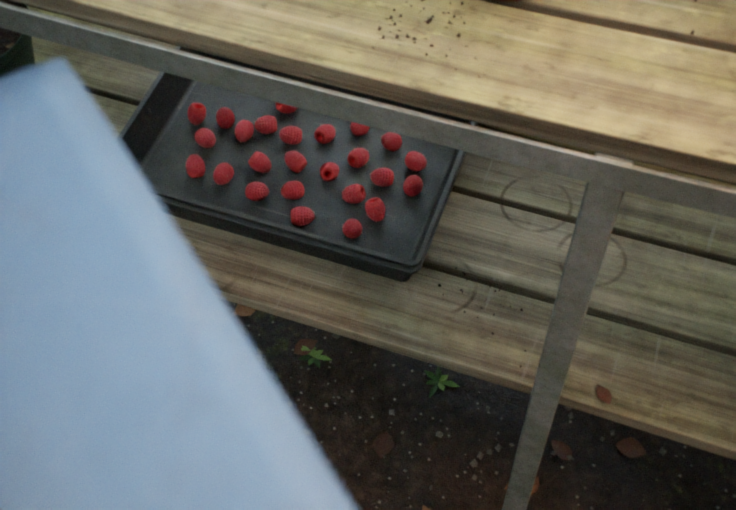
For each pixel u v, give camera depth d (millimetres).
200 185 1156
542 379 872
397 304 1076
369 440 1374
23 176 210
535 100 644
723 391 1013
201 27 688
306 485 170
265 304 1080
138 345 187
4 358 186
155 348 186
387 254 1038
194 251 1121
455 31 682
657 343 1045
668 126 629
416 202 1136
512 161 667
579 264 730
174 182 1159
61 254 199
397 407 1400
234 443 175
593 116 635
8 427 177
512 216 1141
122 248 199
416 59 668
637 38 674
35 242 201
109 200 206
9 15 735
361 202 1137
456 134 666
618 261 1103
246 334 1474
